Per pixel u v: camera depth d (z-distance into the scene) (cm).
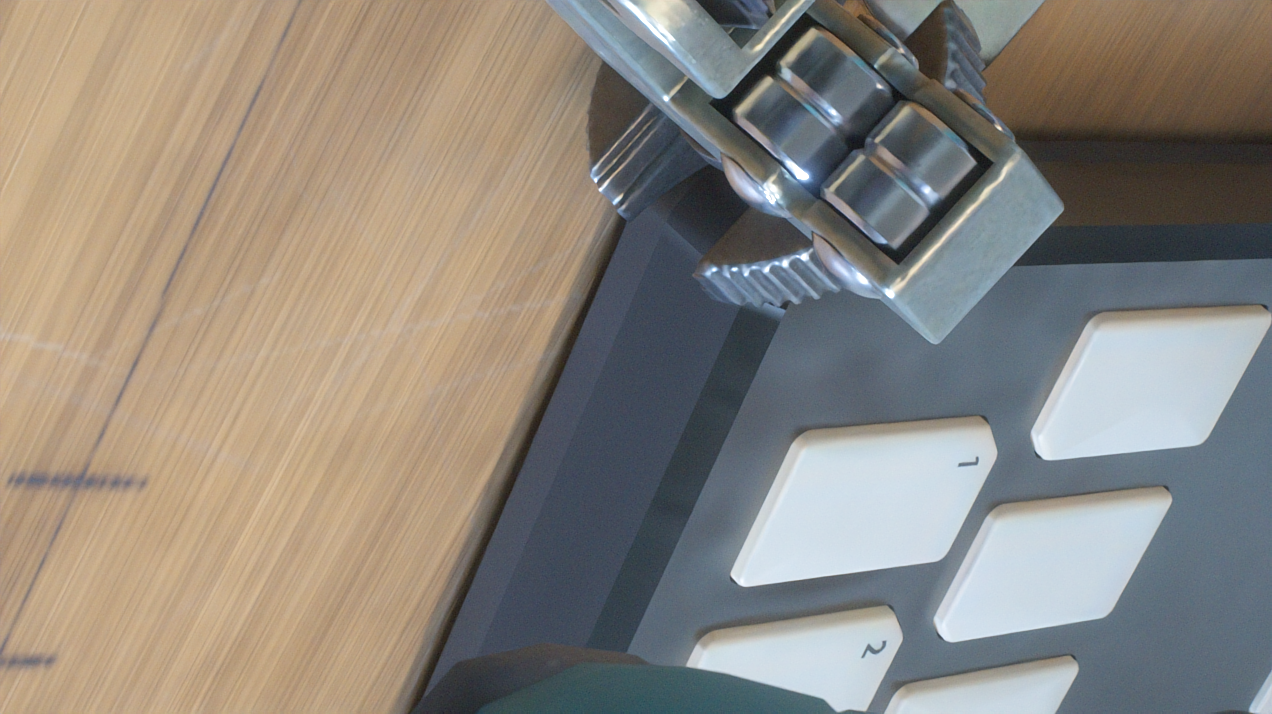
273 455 23.4
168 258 21.4
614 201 22.5
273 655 24.9
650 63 20.0
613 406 24.0
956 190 19.1
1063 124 27.4
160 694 24.3
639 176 22.5
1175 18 27.5
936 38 21.3
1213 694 31.9
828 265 19.4
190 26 20.2
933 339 19.6
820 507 24.6
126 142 20.5
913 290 19.1
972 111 19.2
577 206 23.8
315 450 23.6
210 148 21.0
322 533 24.3
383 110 21.8
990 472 26.2
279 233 21.9
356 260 22.6
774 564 24.7
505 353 24.4
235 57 20.6
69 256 20.8
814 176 19.8
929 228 19.1
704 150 21.6
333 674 25.6
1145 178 26.9
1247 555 30.4
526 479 24.8
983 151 19.0
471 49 22.0
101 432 22.0
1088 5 26.5
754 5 16.9
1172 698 31.3
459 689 7.0
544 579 24.7
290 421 23.3
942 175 19.1
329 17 21.0
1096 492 27.6
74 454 22.0
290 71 21.0
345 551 24.6
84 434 21.9
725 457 23.5
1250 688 32.4
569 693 6.7
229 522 23.5
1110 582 28.6
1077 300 25.4
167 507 23.0
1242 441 28.8
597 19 19.5
